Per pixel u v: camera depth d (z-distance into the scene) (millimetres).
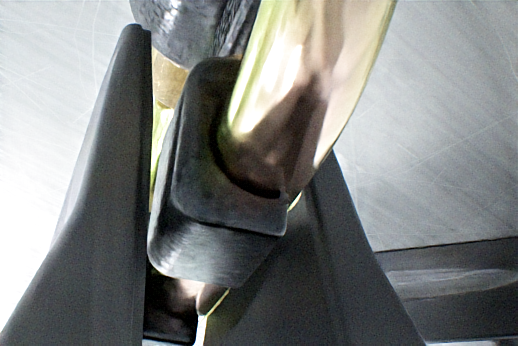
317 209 92
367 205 216
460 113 174
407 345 84
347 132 187
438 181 200
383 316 85
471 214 213
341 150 194
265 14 66
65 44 173
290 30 64
